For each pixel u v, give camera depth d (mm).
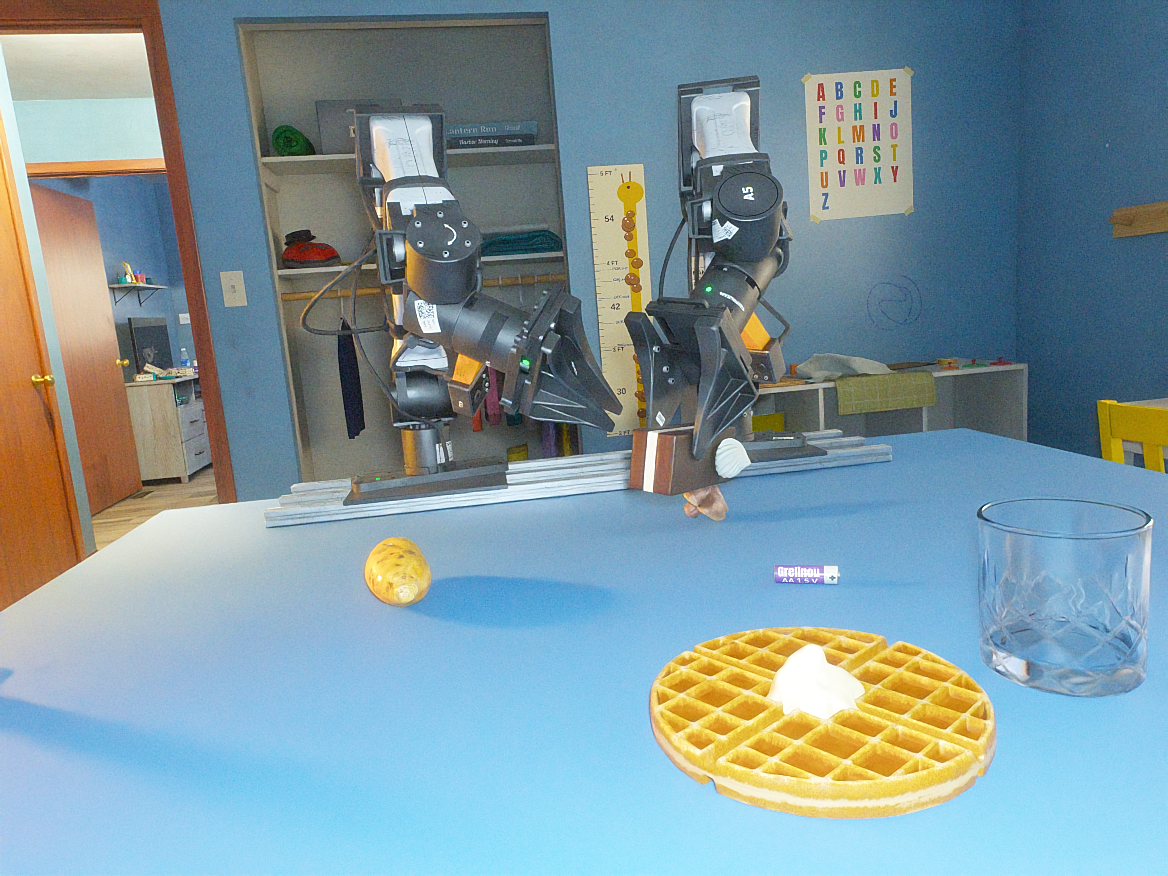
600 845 355
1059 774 382
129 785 435
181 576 805
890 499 883
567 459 1159
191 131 2606
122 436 5718
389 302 3511
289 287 3363
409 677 536
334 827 383
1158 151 2465
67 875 366
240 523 1009
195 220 2645
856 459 1063
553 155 3370
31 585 3423
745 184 675
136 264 6666
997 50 2977
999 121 3018
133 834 392
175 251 7352
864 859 334
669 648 548
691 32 2800
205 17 2566
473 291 708
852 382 2645
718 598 632
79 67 4120
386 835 374
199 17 2563
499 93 3457
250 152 2641
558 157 2827
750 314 723
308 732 474
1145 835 338
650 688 494
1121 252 2631
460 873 344
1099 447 2800
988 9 2950
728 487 995
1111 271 2677
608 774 407
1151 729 413
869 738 390
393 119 863
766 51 2849
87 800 424
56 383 3794
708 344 663
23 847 390
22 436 3468
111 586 791
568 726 457
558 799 390
